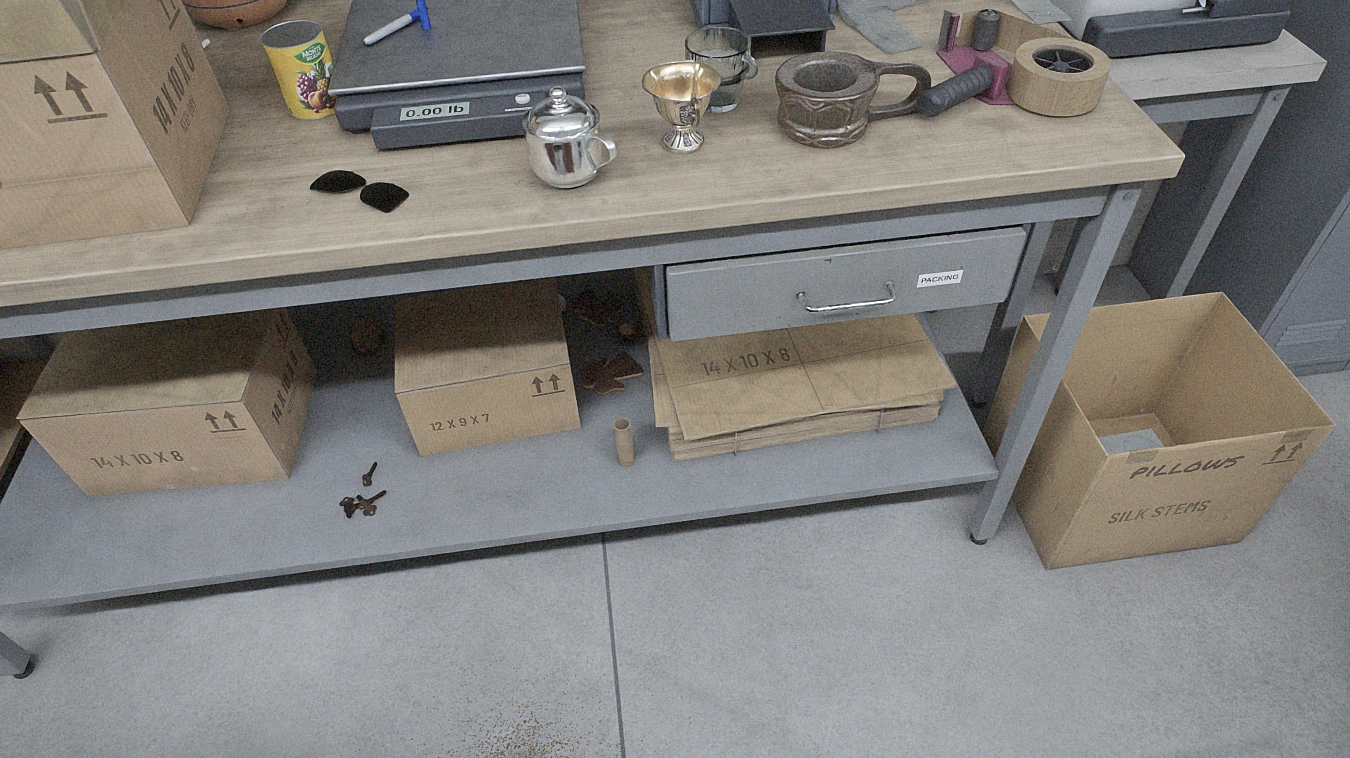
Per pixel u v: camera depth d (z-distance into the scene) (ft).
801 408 5.007
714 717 4.945
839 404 5.019
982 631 5.247
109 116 2.978
